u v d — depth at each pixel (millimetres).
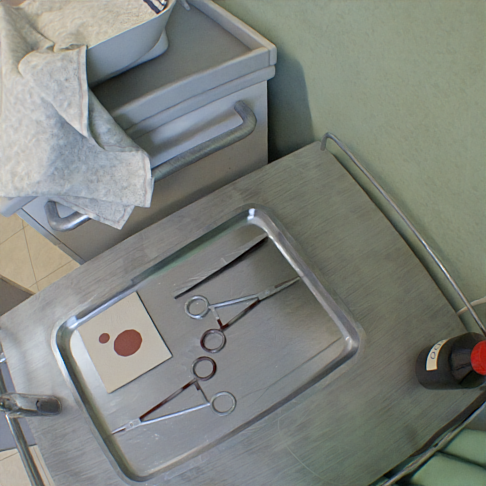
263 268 436
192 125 511
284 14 432
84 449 357
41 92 312
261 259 441
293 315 411
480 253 344
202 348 397
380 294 413
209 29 522
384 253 434
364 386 372
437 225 401
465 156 299
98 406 379
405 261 427
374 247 438
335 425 357
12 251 1428
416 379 369
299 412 367
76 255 627
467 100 257
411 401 359
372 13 294
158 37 392
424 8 236
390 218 500
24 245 1434
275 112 668
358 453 341
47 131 353
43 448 356
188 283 426
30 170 369
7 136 353
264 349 397
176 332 412
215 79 439
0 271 1391
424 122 330
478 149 277
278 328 406
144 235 466
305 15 394
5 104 331
